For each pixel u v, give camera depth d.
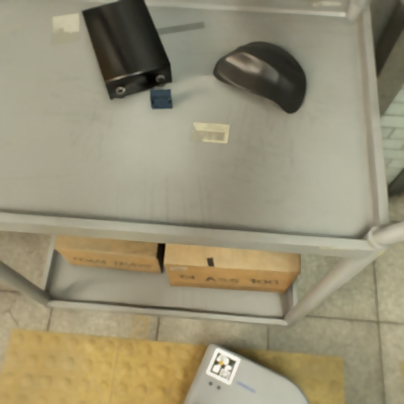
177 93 0.659
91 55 0.688
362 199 0.589
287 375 1.165
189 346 1.196
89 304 1.096
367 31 0.675
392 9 0.828
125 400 1.144
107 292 1.129
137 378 1.165
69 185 0.600
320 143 0.623
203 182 0.600
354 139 0.625
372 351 1.189
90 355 1.188
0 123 0.640
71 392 1.152
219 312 1.108
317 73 0.672
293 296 1.100
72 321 1.225
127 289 1.132
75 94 0.659
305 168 0.608
